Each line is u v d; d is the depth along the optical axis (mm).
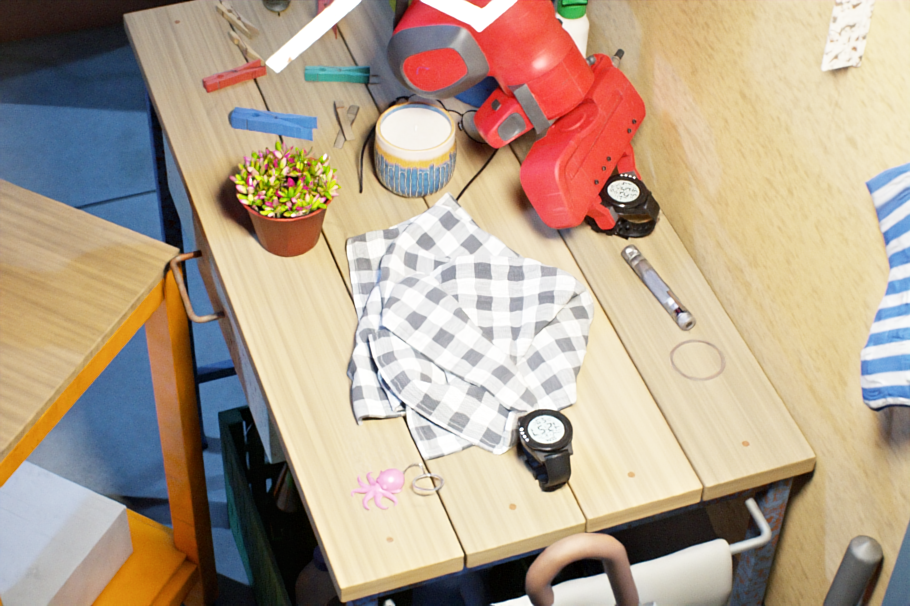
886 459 1678
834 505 1806
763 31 1716
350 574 1686
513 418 1771
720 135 1864
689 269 1972
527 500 1750
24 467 2464
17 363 1992
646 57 2002
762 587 1953
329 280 1948
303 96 2157
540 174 1877
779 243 1791
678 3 1887
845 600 1744
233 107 2141
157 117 2347
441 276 1904
